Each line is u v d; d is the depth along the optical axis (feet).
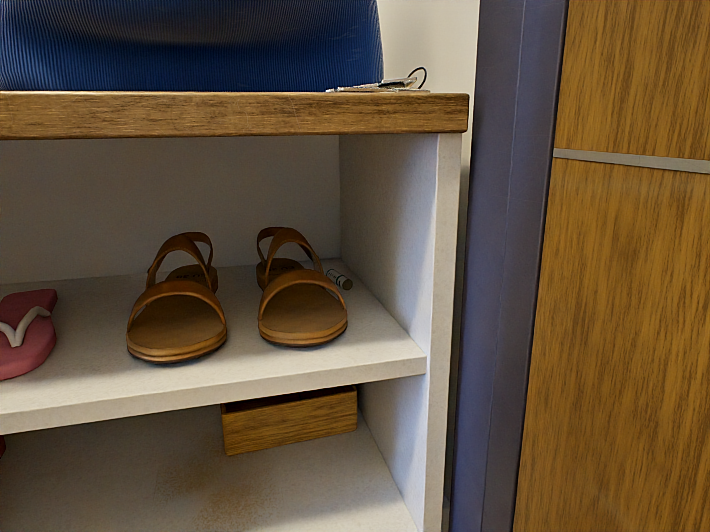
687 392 0.703
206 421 2.173
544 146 0.970
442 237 1.278
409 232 1.445
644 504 0.797
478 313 1.291
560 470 1.005
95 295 1.891
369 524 1.612
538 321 1.037
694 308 0.681
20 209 2.024
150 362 1.316
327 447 1.993
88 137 0.979
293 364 1.343
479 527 1.389
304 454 1.953
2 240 2.038
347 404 2.042
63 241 2.099
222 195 2.215
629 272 0.788
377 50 1.465
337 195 2.352
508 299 1.144
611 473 0.864
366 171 1.832
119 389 1.226
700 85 0.647
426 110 1.139
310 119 1.077
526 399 1.122
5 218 2.019
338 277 1.945
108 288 1.970
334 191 2.342
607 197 0.821
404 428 1.641
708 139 0.642
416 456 1.547
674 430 0.730
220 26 1.254
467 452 1.425
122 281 2.054
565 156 0.911
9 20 1.196
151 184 2.126
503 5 1.067
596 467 0.900
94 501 1.720
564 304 0.950
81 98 0.955
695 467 0.700
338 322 1.473
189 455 1.953
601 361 0.865
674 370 0.721
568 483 0.983
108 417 1.199
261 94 1.039
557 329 0.977
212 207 2.218
